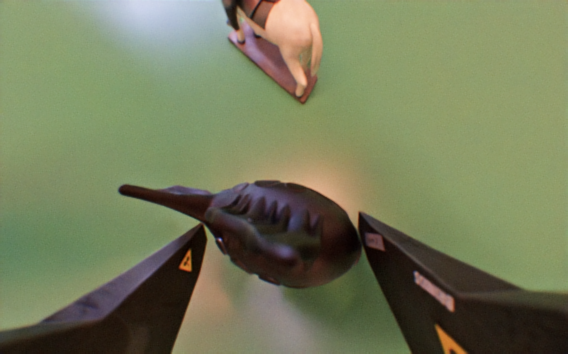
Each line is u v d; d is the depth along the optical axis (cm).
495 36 17.1
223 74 17.8
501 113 16.1
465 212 15.1
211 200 10.5
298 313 14.6
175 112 17.4
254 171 16.3
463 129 16.1
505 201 15.1
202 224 11.0
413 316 7.5
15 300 15.7
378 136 16.3
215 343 14.6
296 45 12.0
